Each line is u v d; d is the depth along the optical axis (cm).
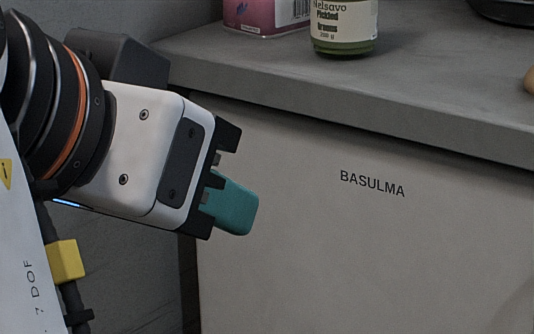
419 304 126.0
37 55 42.4
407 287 126.1
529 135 109.2
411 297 126.3
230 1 135.4
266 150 130.1
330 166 126.0
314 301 134.2
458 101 115.7
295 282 134.8
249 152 131.6
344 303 131.8
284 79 122.8
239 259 138.4
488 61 127.5
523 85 120.5
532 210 114.1
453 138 113.9
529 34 137.4
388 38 134.8
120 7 128.5
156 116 45.7
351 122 120.0
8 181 39.0
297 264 133.6
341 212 127.4
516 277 117.9
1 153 39.0
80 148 45.3
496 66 126.0
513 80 121.9
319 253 131.2
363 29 125.5
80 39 49.1
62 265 42.5
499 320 121.0
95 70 46.5
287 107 123.9
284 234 133.1
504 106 114.6
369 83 120.3
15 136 42.2
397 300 127.5
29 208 40.0
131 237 139.9
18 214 39.2
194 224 48.4
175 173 46.4
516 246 116.6
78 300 43.2
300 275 134.0
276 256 135.0
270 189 131.8
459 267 121.4
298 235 132.0
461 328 124.0
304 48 131.0
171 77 131.6
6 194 38.8
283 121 127.3
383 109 117.2
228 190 55.8
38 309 39.0
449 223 120.1
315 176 127.6
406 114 116.0
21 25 42.8
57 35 122.3
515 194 114.5
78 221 132.2
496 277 119.3
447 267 122.2
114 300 140.4
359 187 124.8
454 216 119.4
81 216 132.4
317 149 126.1
